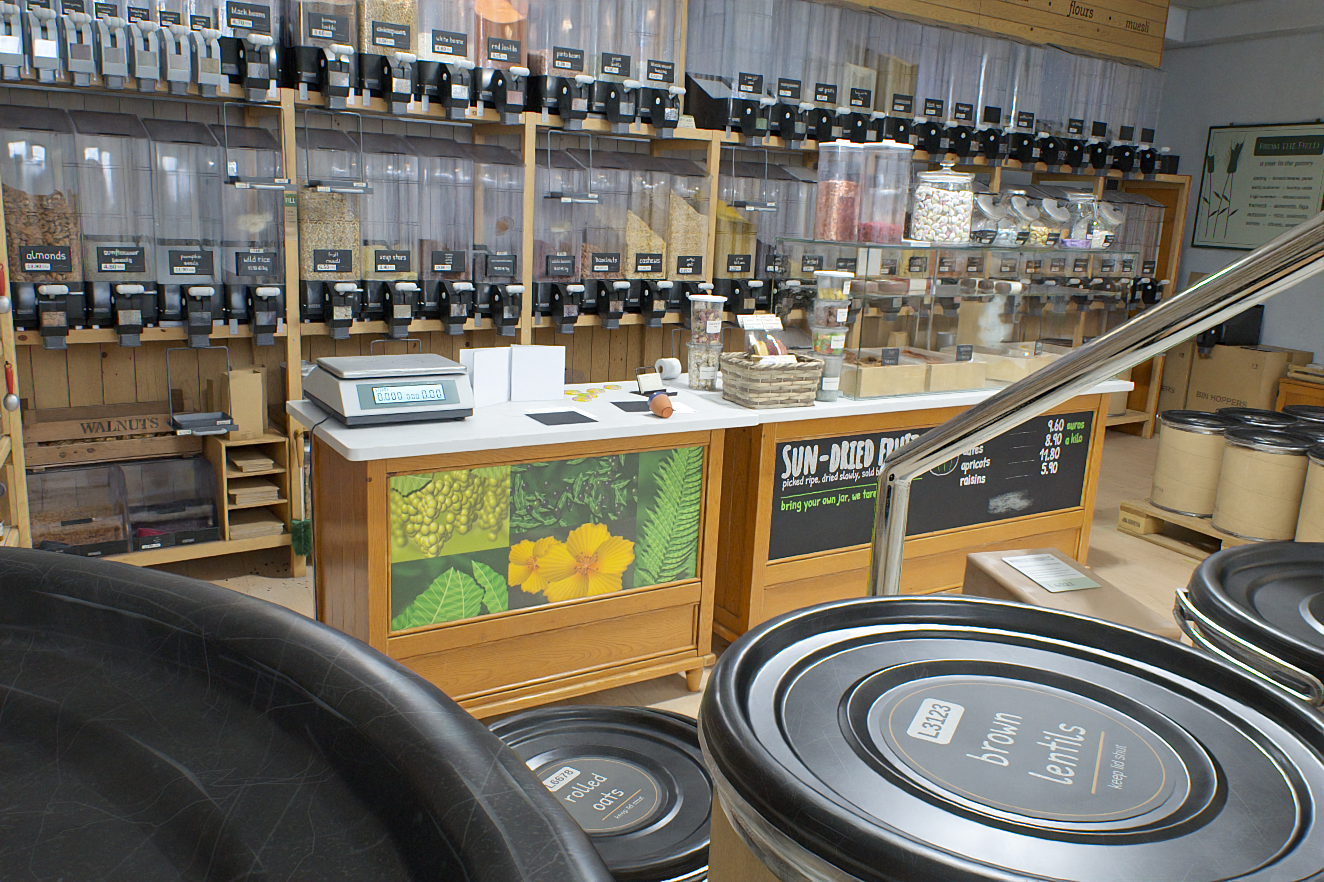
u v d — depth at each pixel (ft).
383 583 8.169
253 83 10.857
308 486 12.582
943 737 1.872
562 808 0.447
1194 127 24.210
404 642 8.384
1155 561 14.769
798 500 10.473
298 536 12.320
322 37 11.410
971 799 1.678
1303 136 21.862
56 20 10.042
